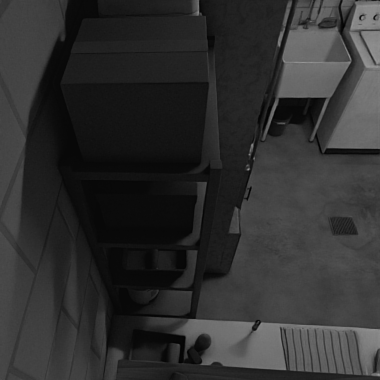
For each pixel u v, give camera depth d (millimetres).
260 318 2483
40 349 777
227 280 2660
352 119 2959
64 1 858
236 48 1203
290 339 1507
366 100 2797
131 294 1654
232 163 1672
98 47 749
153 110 721
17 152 639
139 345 1529
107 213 1075
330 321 2445
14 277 642
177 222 1092
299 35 3016
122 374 734
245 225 2933
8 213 612
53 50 799
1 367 604
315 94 2982
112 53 734
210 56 1101
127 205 1033
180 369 733
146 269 1379
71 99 711
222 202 1932
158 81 670
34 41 696
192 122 740
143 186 997
